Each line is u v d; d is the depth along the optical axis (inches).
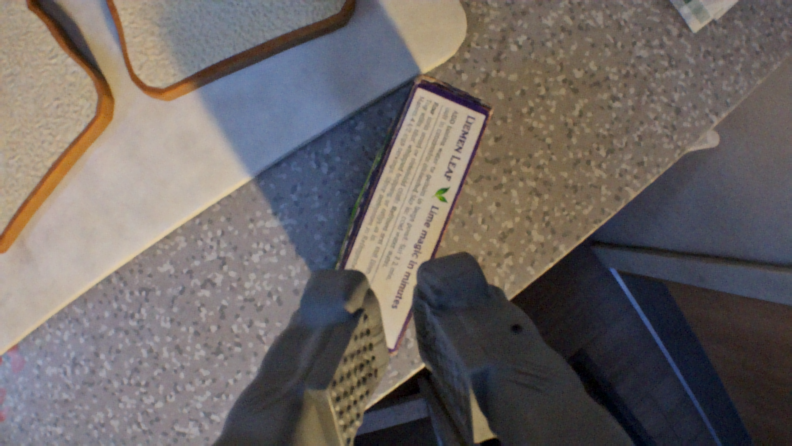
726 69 11.09
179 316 10.07
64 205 9.38
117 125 9.46
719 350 38.01
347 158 10.32
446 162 7.64
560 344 48.04
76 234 9.42
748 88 11.16
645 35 10.87
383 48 9.91
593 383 48.19
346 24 9.77
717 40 11.05
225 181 9.69
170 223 9.60
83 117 8.90
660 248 37.04
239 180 9.72
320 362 5.19
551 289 47.84
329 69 9.83
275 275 10.24
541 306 47.78
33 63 8.76
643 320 48.81
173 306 10.06
